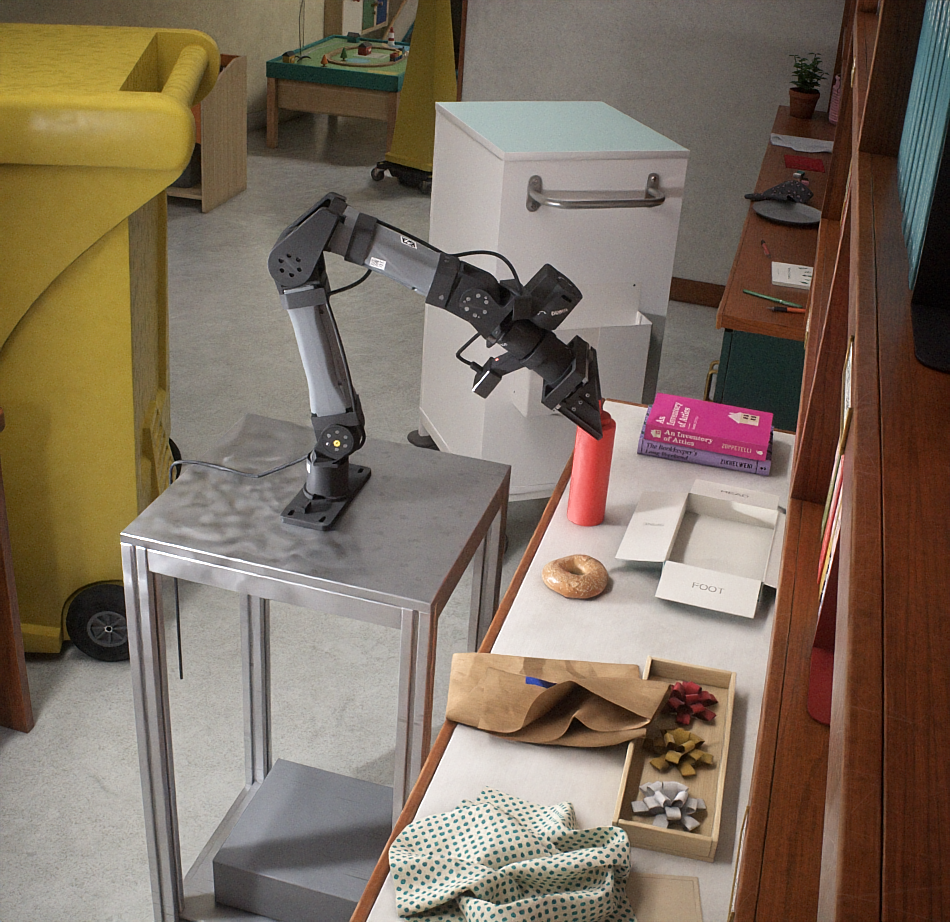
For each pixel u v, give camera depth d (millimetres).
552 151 2970
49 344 2624
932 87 779
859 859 323
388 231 1726
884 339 653
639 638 1655
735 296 2883
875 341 648
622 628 1673
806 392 1386
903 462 529
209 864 2245
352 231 1691
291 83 6940
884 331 663
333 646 3097
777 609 1008
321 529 1821
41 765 2643
